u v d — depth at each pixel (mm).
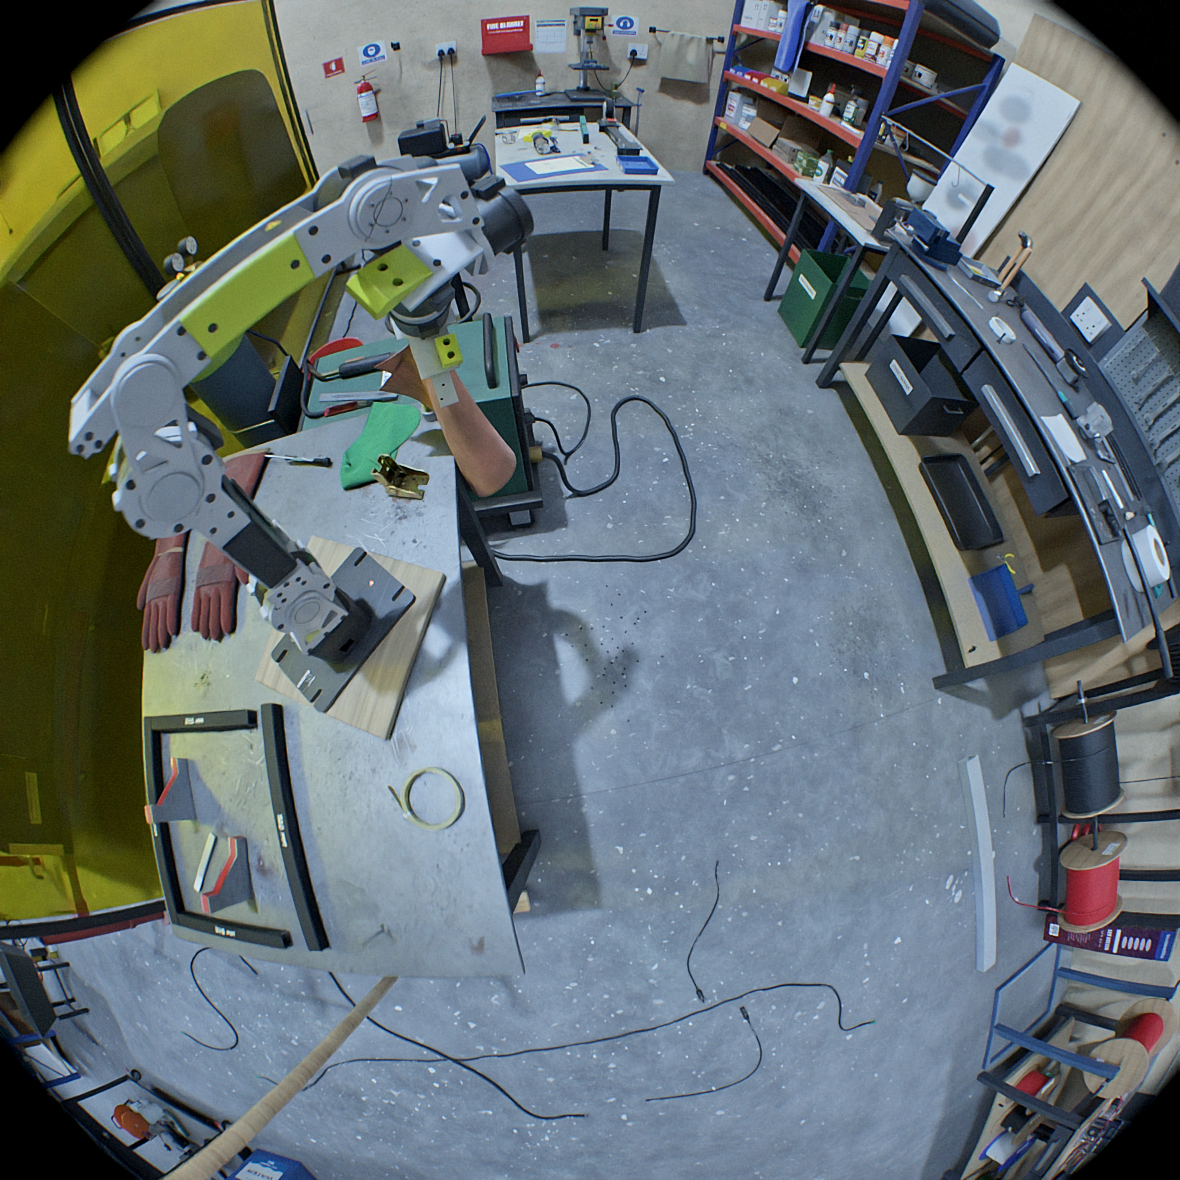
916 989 1026
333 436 693
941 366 1497
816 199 1295
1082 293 763
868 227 1213
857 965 1083
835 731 1355
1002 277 1027
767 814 1266
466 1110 846
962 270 1018
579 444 1634
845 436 1748
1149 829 767
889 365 1481
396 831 508
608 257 2085
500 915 482
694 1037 1006
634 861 1211
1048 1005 854
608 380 1761
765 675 1406
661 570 1503
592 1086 925
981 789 1238
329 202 185
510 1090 901
